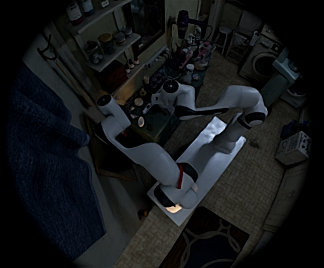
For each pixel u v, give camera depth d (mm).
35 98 339
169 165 512
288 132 1769
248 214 1606
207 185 1190
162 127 1229
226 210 1649
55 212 260
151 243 1562
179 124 2008
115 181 787
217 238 1526
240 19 2063
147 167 530
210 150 1304
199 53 1630
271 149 1893
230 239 1507
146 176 1868
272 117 2081
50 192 279
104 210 512
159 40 1235
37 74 400
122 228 593
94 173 568
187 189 570
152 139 1310
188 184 565
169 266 1440
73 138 412
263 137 1969
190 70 1359
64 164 333
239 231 1532
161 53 1316
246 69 2232
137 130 1405
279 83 1528
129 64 980
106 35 689
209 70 2500
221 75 2443
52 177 292
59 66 525
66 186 336
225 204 1677
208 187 1183
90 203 407
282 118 2064
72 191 352
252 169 1812
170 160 529
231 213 1630
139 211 1009
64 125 363
